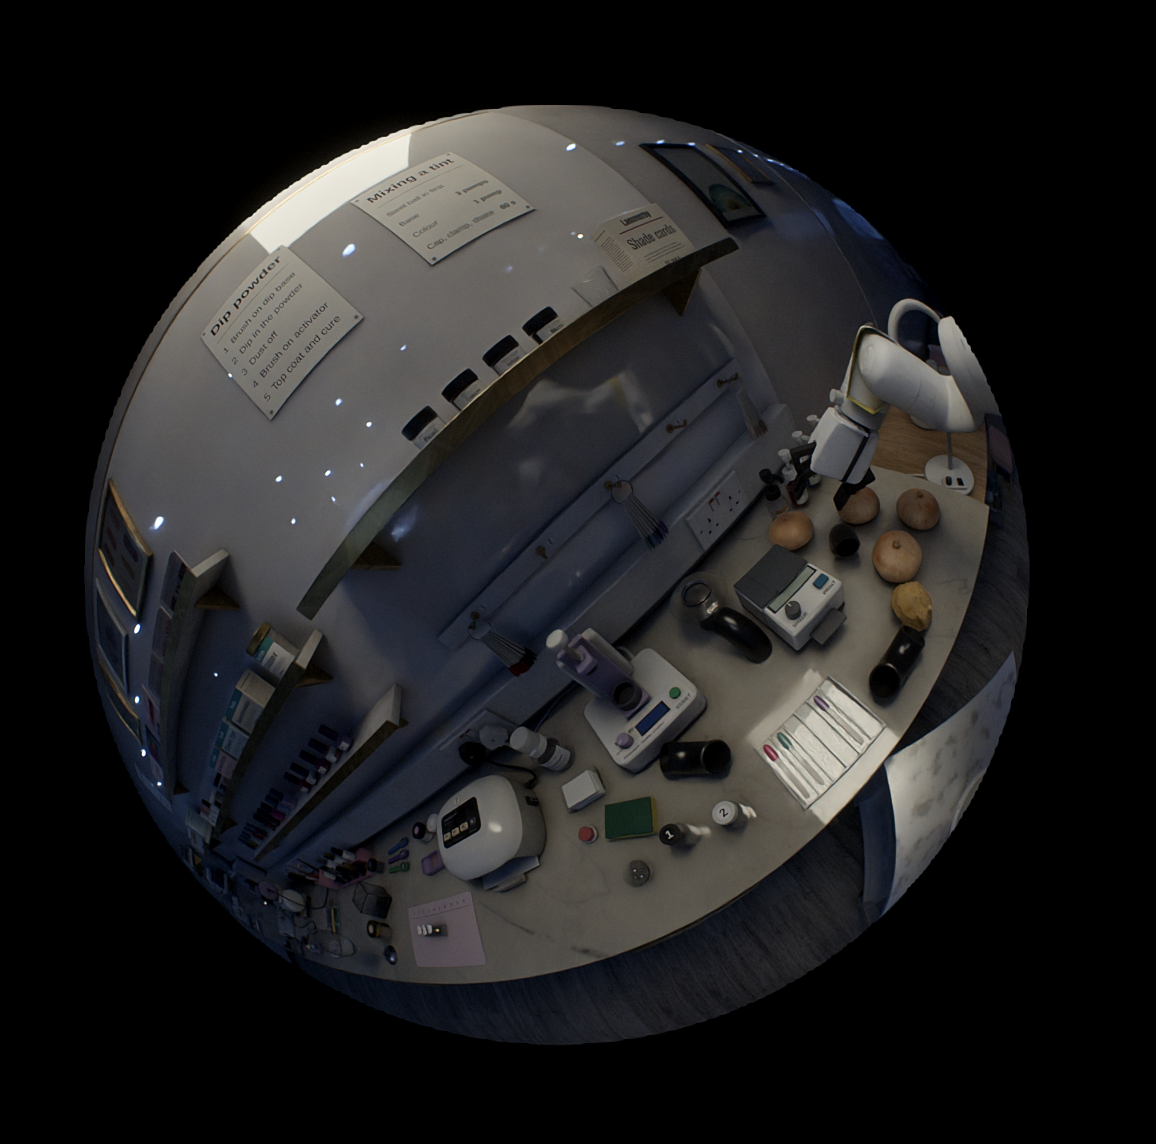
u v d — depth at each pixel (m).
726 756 0.383
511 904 0.404
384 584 0.511
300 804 0.540
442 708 0.636
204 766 0.487
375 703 0.585
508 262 0.370
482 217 0.317
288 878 0.709
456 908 0.440
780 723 0.376
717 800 0.363
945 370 0.557
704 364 0.525
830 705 0.337
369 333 0.359
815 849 0.625
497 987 0.705
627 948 0.257
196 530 0.355
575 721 0.636
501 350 0.338
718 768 0.379
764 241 0.444
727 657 0.508
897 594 0.298
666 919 0.270
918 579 0.314
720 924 0.621
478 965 0.309
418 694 0.607
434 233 0.311
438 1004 0.591
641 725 0.471
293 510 0.418
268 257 0.215
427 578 0.530
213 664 0.437
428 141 0.170
